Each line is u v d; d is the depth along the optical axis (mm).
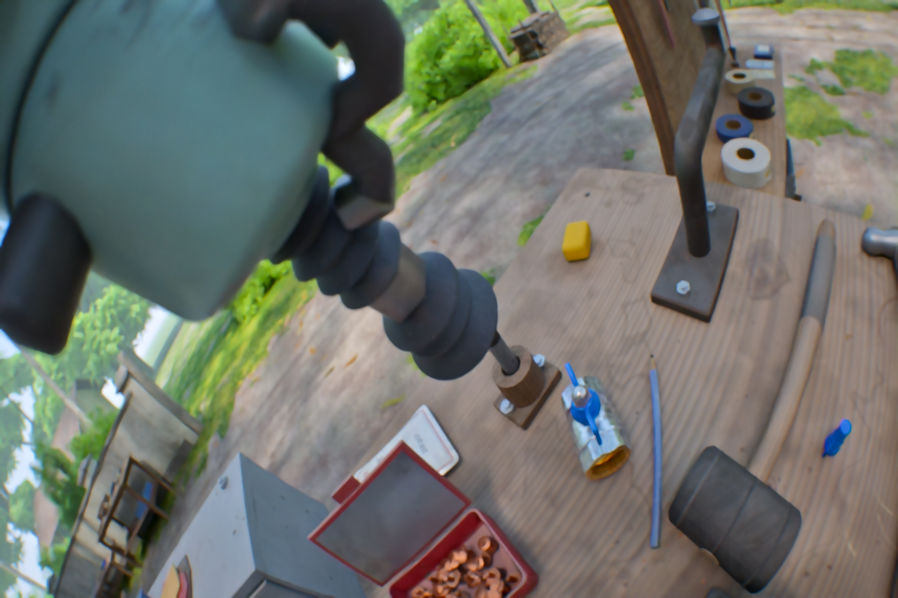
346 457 1726
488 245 2078
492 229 2154
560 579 204
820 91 811
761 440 139
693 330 247
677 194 339
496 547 246
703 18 228
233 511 267
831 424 110
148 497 2769
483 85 4705
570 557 211
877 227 110
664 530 176
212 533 266
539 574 217
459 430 358
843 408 105
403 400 1734
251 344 3992
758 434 159
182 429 3347
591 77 2696
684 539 162
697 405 211
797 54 1028
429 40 5190
